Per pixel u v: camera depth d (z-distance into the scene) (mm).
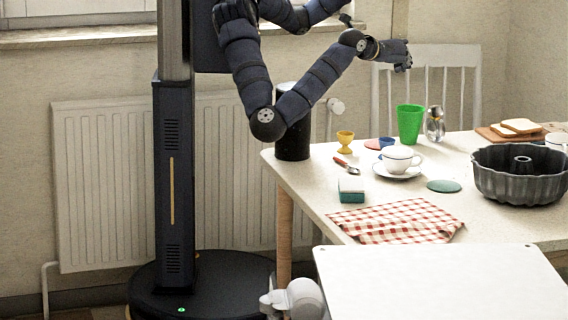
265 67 2889
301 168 3041
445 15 3970
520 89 4027
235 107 3727
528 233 2648
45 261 3799
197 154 3742
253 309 3320
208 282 3486
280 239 3212
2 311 3793
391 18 3909
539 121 3923
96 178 3659
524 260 2198
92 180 3656
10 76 3559
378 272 2133
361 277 2111
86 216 3687
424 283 2091
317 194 2860
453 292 2058
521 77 4013
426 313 1977
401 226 2638
